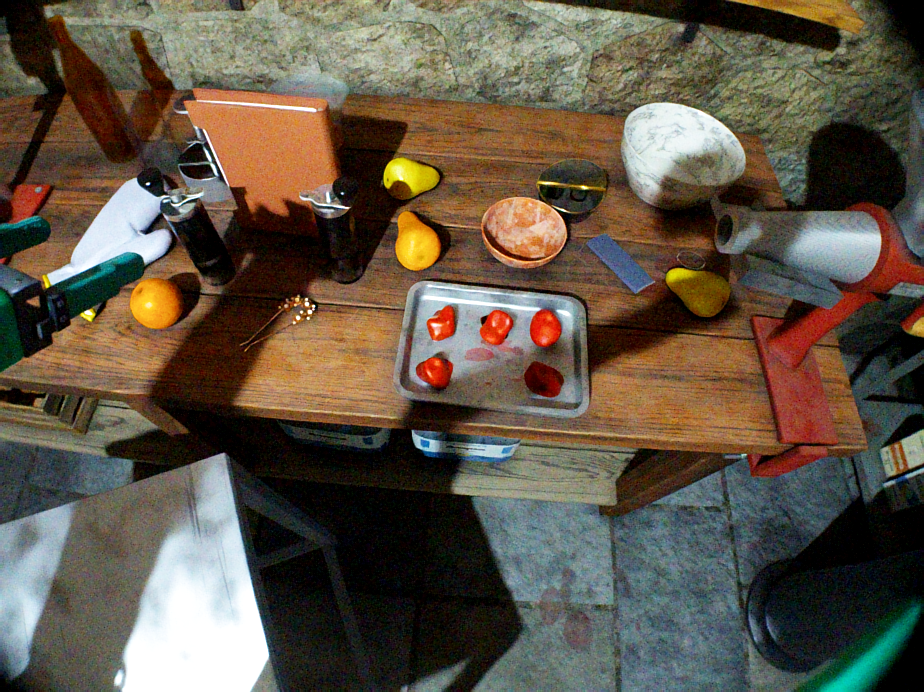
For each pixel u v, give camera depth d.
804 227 0.459
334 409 0.625
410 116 0.918
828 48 0.763
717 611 1.262
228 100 0.587
